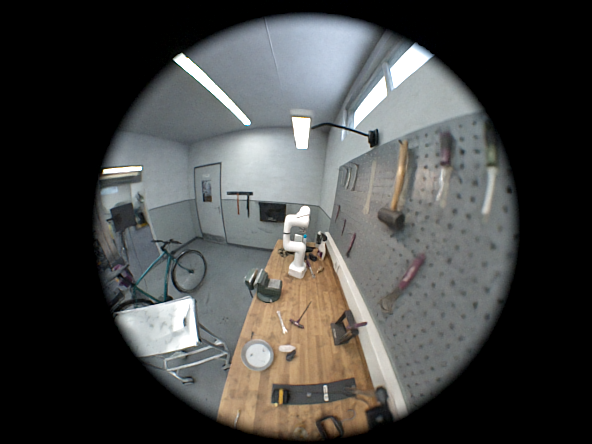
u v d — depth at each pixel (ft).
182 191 5.389
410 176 0.782
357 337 1.142
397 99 0.575
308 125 0.980
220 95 1.494
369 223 1.610
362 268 1.637
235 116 3.310
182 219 5.822
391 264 1.025
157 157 2.228
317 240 4.100
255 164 5.952
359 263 1.760
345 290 1.856
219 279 4.656
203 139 4.648
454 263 0.315
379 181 1.351
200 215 6.960
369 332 0.894
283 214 7.107
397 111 0.686
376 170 1.400
